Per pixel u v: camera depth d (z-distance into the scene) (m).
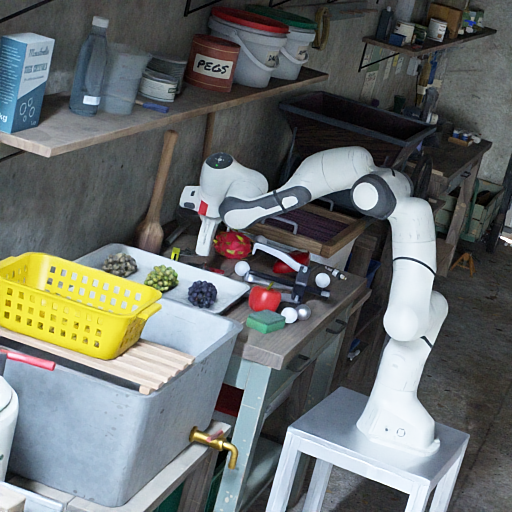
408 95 7.502
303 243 4.234
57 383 2.729
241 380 3.360
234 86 3.828
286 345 3.374
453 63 8.511
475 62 8.480
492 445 5.276
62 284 3.180
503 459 5.169
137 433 2.737
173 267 3.650
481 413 5.582
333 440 3.349
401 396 3.410
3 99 2.606
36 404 2.754
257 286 3.543
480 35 7.706
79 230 3.512
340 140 4.813
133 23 3.420
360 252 4.759
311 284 3.925
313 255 4.254
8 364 2.743
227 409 3.847
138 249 3.667
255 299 3.526
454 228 7.397
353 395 3.677
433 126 5.178
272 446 4.229
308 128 4.822
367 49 6.127
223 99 3.593
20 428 2.778
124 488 2.784
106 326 2.703
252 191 3.479
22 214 3.146
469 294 7.269
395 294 3.330
